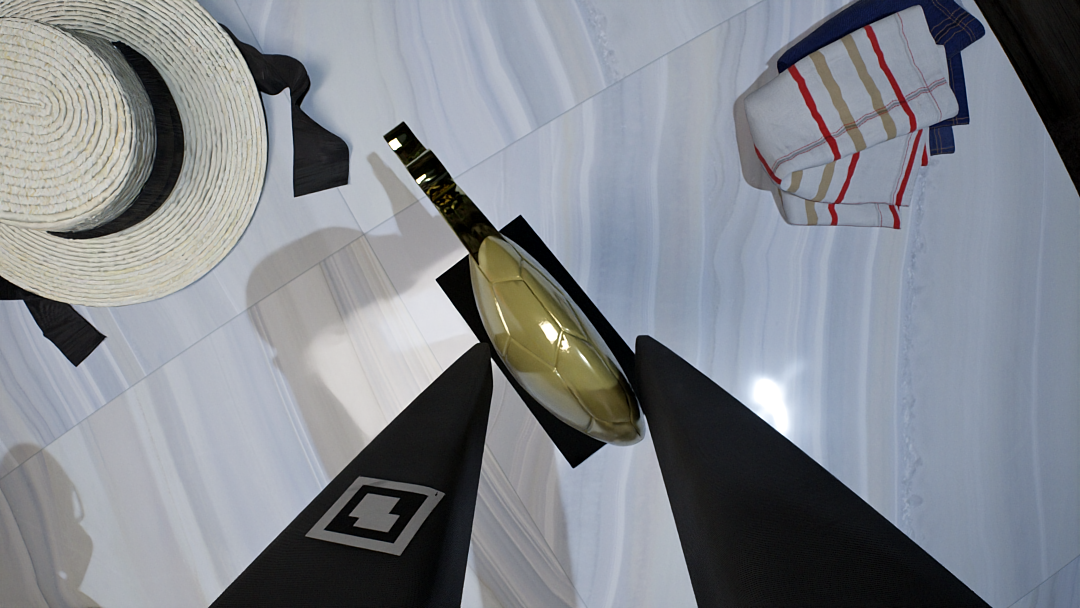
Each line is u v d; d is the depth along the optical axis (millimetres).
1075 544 489
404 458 119
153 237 489
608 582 514
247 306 525
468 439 131
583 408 156
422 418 136
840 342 497
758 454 112
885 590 76
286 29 516
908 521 498
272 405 526
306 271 521
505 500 517
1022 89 480
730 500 100
